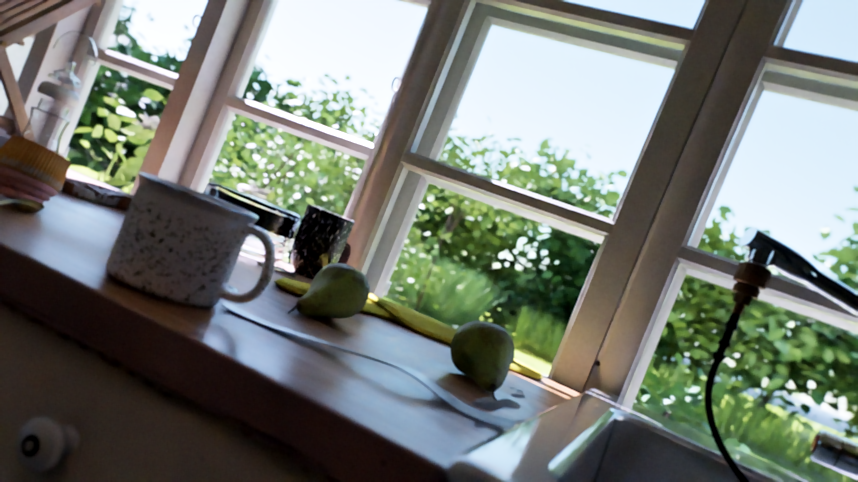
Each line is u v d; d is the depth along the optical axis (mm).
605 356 948
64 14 1176
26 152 671
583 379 953
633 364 936
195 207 502
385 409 442
